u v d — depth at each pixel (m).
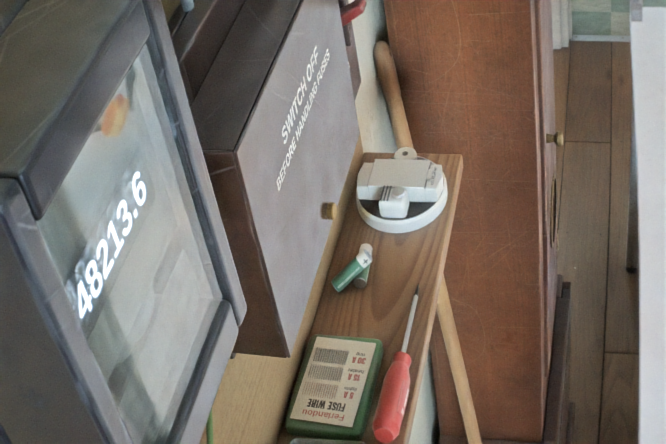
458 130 1.356
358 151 1.163
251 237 0.629
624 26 3.431
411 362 0.941
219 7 0.674
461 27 1.251
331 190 0.786
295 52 0.688
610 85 3.201
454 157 1.146
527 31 1.227
